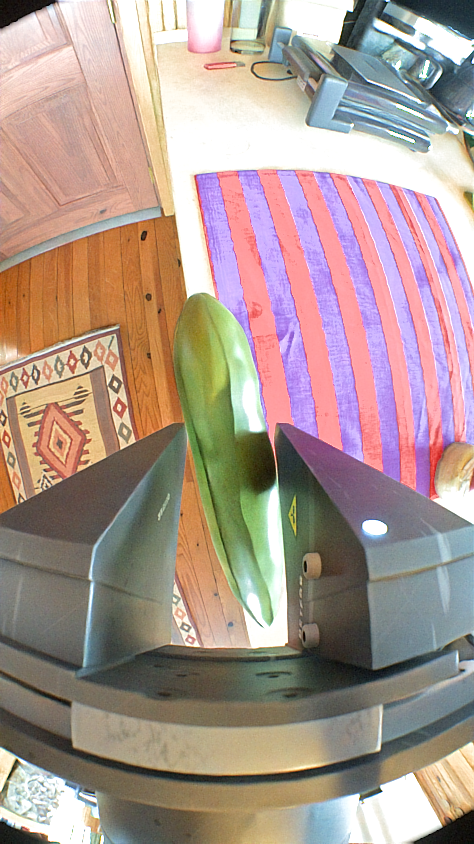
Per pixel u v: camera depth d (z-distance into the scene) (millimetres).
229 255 256
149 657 55
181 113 234
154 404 1151
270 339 264
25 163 521
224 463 108
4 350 1091
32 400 1114
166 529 83
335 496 53
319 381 270
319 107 188
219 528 114
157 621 65
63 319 1101
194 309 106
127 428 1146
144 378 1142
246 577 116
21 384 1105
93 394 1130
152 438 97
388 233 261
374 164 253
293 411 270
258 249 257
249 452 109
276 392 268
